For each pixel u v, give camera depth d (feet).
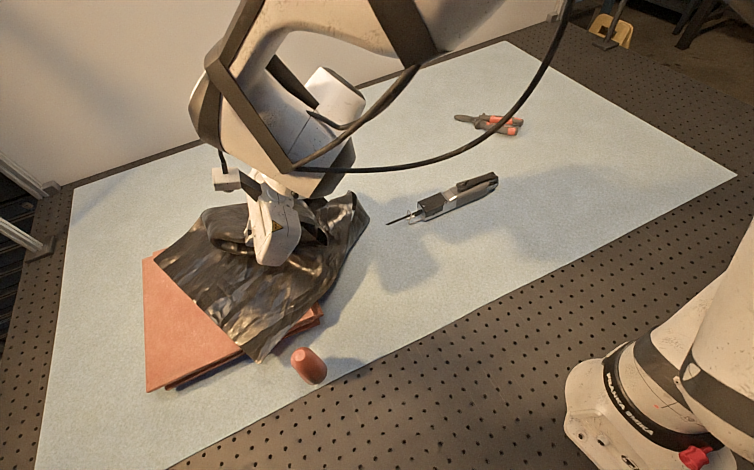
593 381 1.577
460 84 3.563
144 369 2.059
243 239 1.942
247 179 1.639
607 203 2.463
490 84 3.509
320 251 2.155
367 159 3.001
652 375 1.174
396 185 2.776
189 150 3.334
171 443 1.803
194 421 1.857
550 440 1.660
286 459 1.720
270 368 1.989
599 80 3.388
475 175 2.757
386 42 0.738
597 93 3.266
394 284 2.238
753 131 2.767
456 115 3.219
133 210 2.901
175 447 1.790
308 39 3.216
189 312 2.073
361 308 2.159
